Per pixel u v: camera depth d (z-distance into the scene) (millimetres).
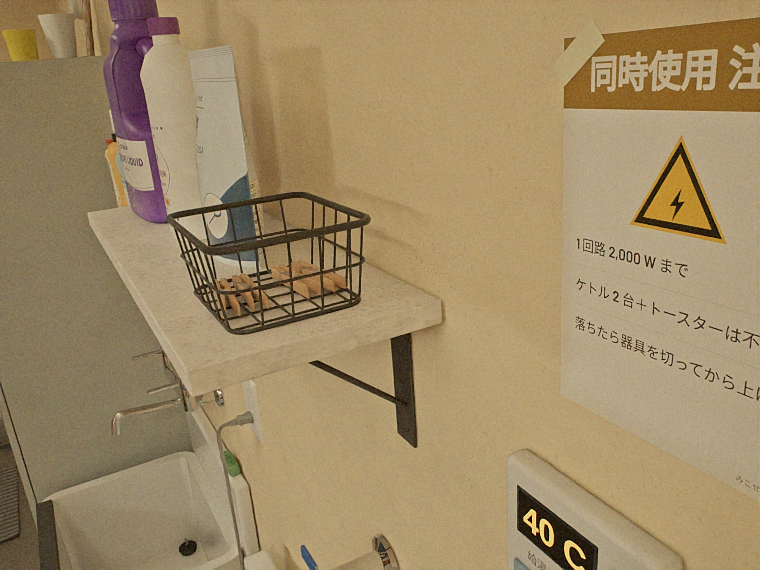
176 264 651
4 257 1544
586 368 381
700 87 279
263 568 1135
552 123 362
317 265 613
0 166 1491
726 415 304
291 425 982
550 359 410
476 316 473
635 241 328
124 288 1697
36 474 1715
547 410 424
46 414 1687
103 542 1743
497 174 415
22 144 1500
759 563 308
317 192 685
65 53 1771
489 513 520
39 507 1616
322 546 982
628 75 309
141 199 833
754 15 253
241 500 1370
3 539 2620
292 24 644
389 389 637
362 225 477
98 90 1546
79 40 2307
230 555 1415
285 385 962
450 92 439
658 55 293
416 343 565
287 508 1127
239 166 586
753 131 263
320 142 649
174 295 562
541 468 425
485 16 391
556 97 355
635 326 341
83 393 1718
